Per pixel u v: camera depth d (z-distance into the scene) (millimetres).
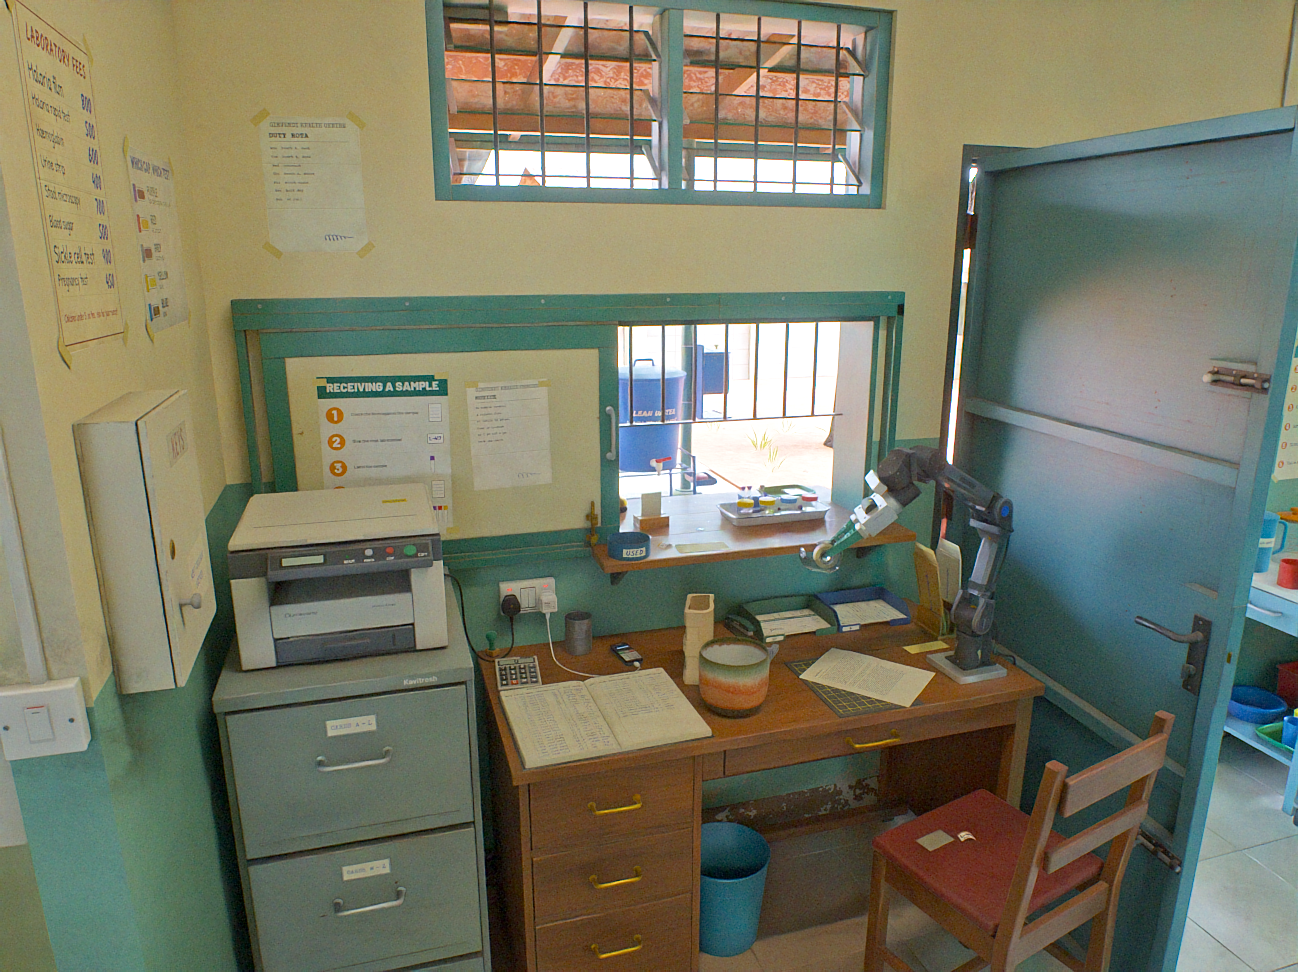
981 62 2402
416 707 1680
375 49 1963
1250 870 2638
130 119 1440
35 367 961
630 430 4091
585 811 1895
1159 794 2001
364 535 1665
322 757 1647
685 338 4492
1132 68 2547
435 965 1837
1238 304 1728
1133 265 1982
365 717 1654
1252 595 2957
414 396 2143
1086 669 2212
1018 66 2438
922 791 2674
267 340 2012
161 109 1676
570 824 1892
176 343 1670
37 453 979
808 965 2296
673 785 1946
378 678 1645
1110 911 1966
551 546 2328
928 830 2098
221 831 1717
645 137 4193
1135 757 1741
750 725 1992
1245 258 1705
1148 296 1946
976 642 2214
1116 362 2052
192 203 1923
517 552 2304
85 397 1122
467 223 2113
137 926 1151
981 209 2453
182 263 1768
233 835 1829
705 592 2550
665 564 2285
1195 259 1819
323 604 1670
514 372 2201
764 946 2361
